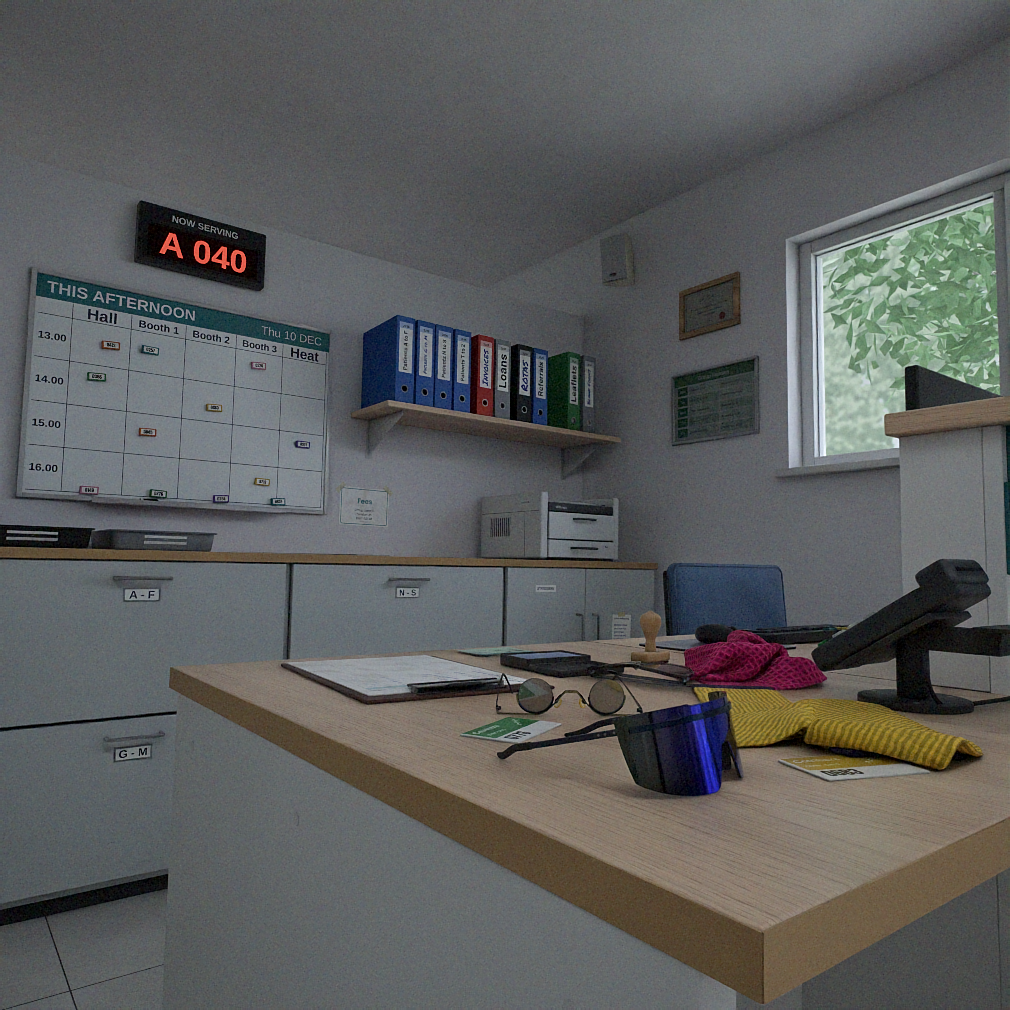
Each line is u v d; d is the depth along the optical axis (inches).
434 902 18.92
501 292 169.52
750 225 117.89
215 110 107.78
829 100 103.08
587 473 143.59
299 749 25.97
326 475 112.24
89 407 94.06
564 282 152.47
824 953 12.66
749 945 11.85
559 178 124.98
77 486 92.79
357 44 93.58
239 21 89.95
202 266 102.05
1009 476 36.14
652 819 16.82
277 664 41.32
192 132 113.41
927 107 97.48
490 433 127.46
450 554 125.52
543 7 86.85
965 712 30.22
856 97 102.32
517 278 165.10
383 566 96.35
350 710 28.72
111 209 97.32
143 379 97.99
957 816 17.39
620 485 136.54
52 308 92.23
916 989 37.53
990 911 35.21
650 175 123.53
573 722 27.20
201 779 34.48
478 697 32.04
